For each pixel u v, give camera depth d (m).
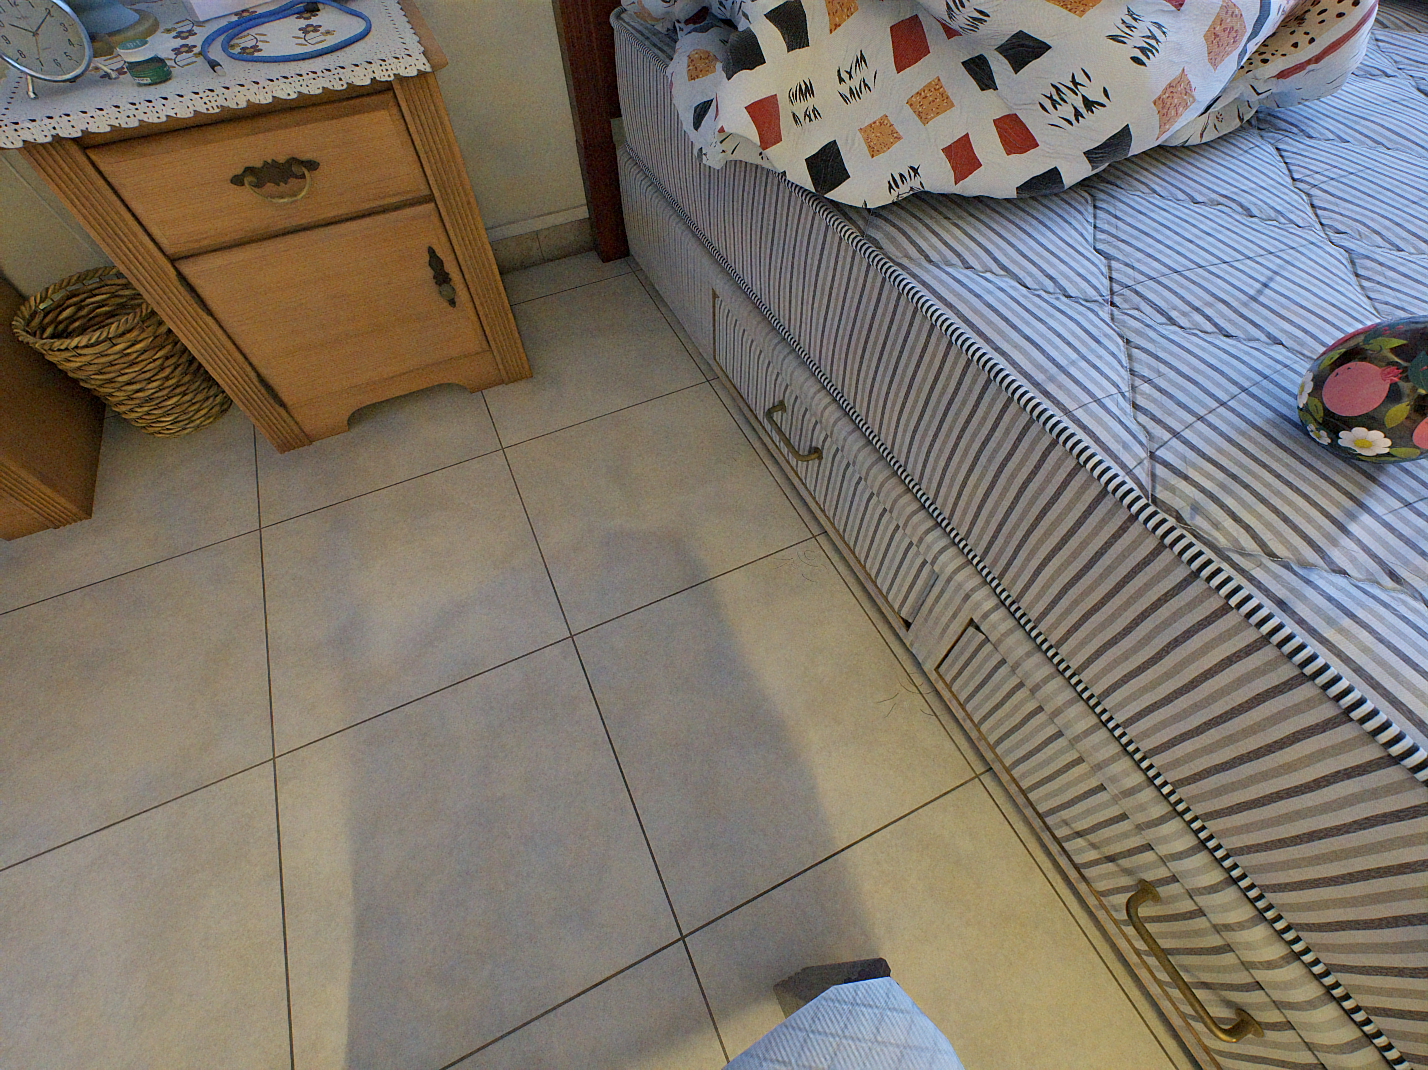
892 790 0.828
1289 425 0.511
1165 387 0.545
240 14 0.910
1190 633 0.474
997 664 0.699
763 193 0.830
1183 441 0.510
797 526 1.075
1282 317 0.591
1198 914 0.556
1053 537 0.568
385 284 1.038
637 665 0.935
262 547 1.068
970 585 0.698
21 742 0.884
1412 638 0.407
